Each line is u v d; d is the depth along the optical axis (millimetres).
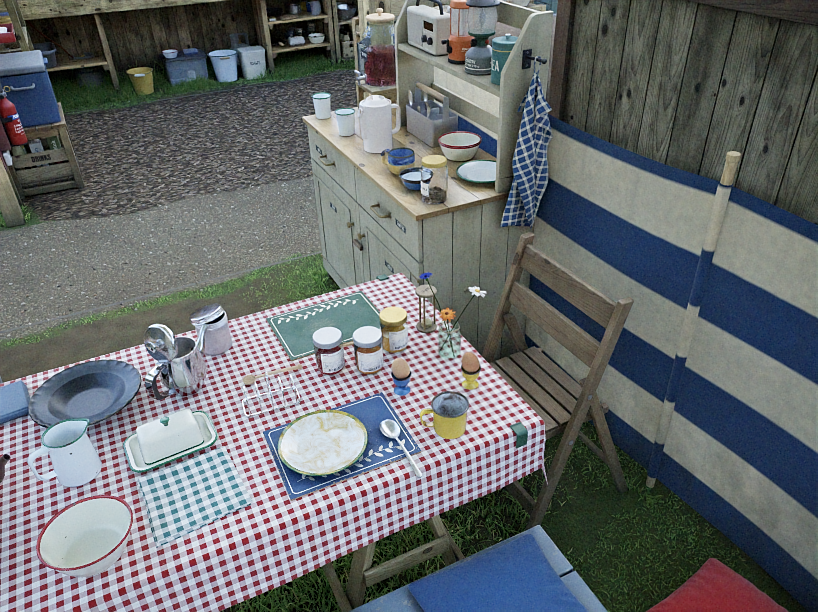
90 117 5810
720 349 1895
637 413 2274
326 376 1715
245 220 4118
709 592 1753
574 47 2293
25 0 5523
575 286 1896
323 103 2967
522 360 2216
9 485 1448
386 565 1640
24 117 4258
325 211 3176
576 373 2513
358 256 2906
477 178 2416
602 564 2087
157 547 1306
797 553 1874
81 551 1303
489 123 2534
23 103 4217
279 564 1371
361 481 1425
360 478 1432
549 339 2624
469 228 2338
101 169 4847
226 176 4691
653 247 1982
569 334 1922
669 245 1929
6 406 1624
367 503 1416
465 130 2877
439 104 3022
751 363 1823
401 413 1594
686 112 1943
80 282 3562
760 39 1684
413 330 1869
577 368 2498
